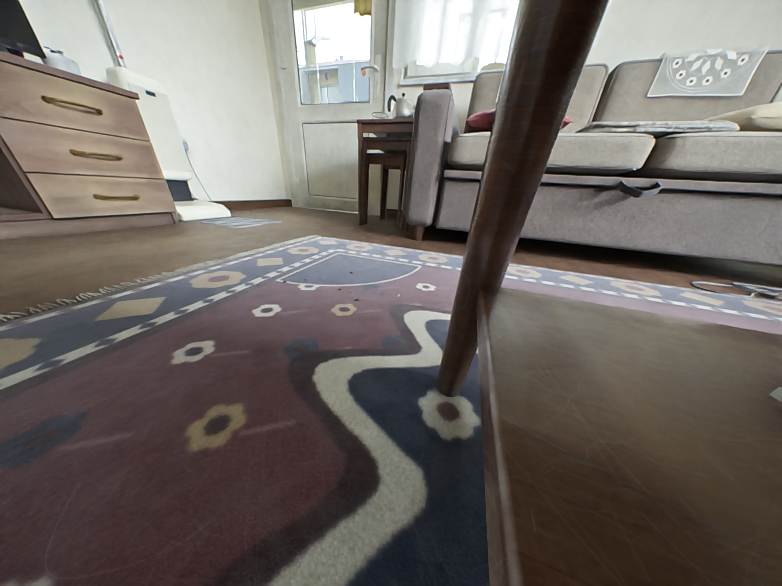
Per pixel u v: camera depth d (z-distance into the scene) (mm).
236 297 470
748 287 752
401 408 254
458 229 1032
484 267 187
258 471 191
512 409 87
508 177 154
